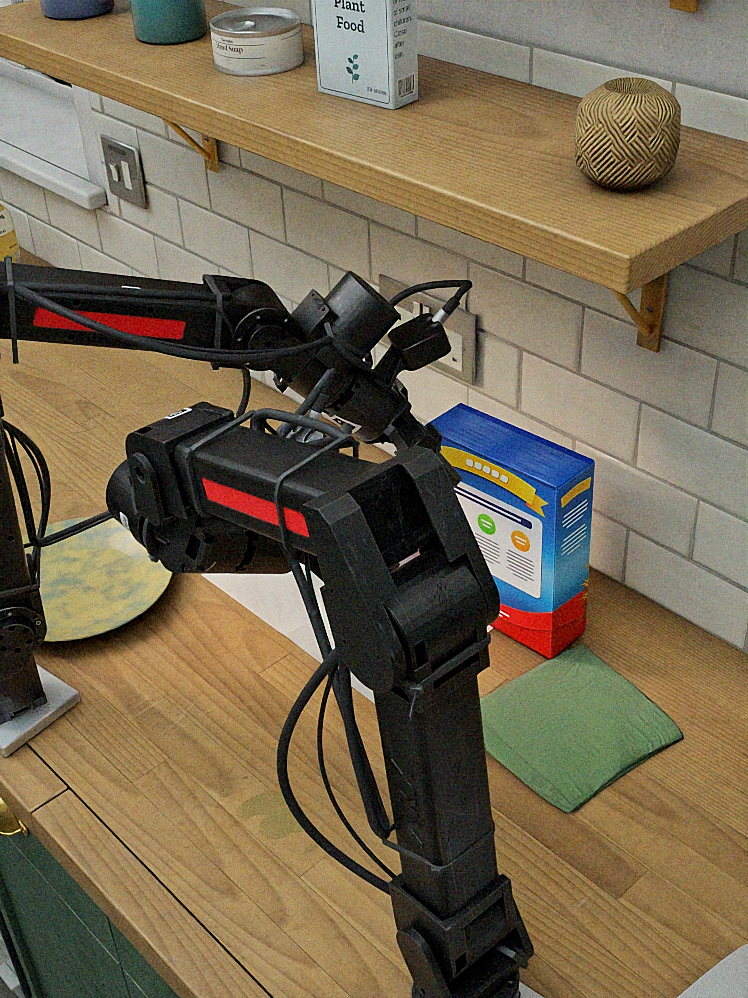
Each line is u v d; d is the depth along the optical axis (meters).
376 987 0.941
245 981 0.950
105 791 1.109
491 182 0.909
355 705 1.182
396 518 0.711
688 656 1.217
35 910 1.433
